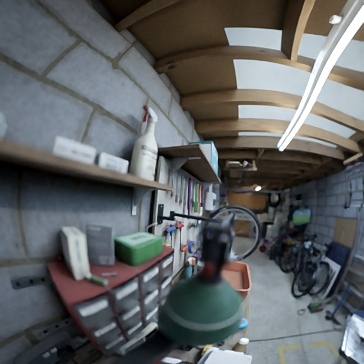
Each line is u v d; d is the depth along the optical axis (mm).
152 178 429
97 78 235
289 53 159
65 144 160
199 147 516
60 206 217
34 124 112
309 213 2106
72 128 225
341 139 491
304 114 475
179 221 809
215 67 542
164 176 612
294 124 665
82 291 133
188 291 140
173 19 176
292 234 2920
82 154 197
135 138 459
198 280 149
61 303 125
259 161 1993
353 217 544
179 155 633
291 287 1266
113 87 308
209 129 1171
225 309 110
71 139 230
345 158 652
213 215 1328
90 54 151
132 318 229
